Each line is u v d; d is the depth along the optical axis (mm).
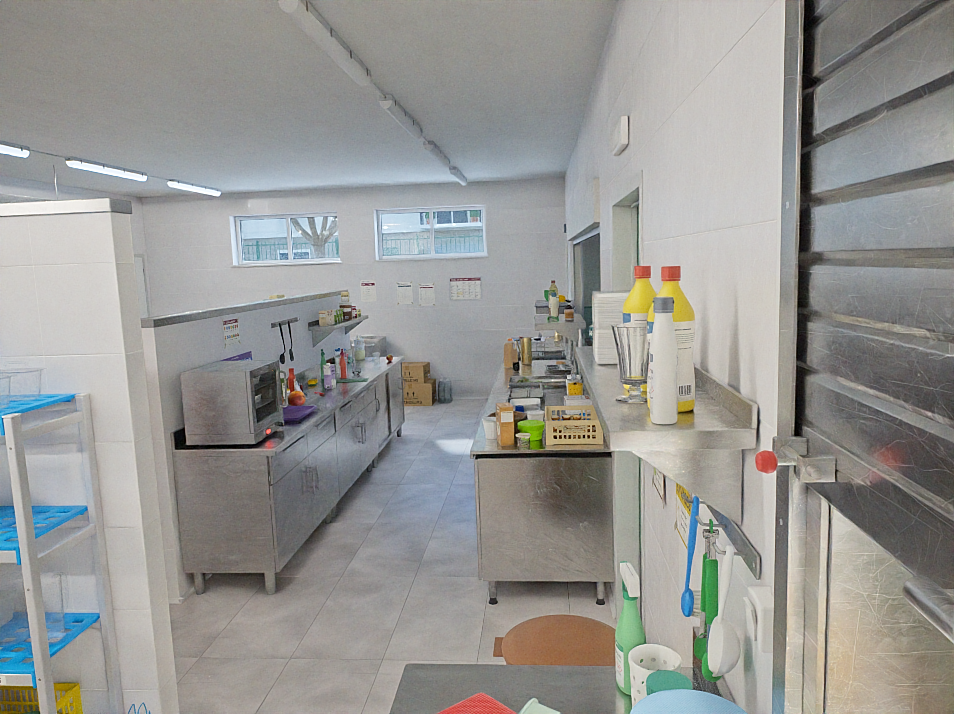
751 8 1161
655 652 1508
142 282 9851
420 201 9544
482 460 3759
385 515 5355
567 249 8445
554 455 3775
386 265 9699
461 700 1565
